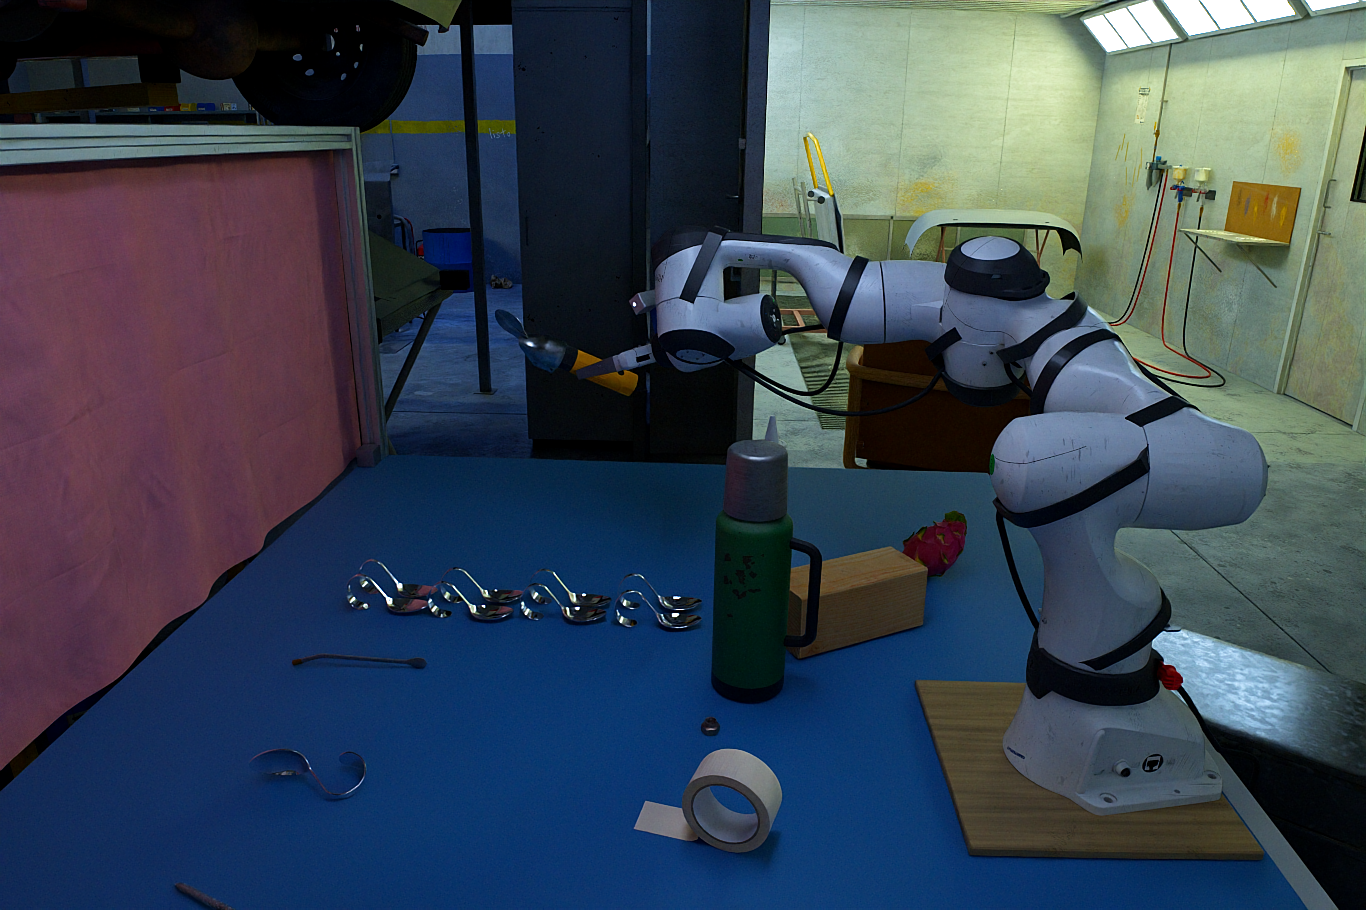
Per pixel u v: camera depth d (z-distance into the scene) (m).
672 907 0.786
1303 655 2.744
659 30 3.808
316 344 1.654
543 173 4.004
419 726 1.023
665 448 4.444
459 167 9.007
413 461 1.852
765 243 1.220
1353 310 5.088
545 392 4.344
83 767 0.935
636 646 1.196
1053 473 0.817
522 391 5.480
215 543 1.345
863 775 0.957
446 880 0.809
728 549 1.022
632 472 1.813
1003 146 8.703
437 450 4.441
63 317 0.996
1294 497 4.017
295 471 1.589
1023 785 0.926
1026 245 9.014
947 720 1.032
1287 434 4.922
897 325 1.172
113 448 1.097
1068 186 8.809
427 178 9.050
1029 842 0.848
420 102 8.806
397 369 5.948
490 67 8.682
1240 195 6.155
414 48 2.768
